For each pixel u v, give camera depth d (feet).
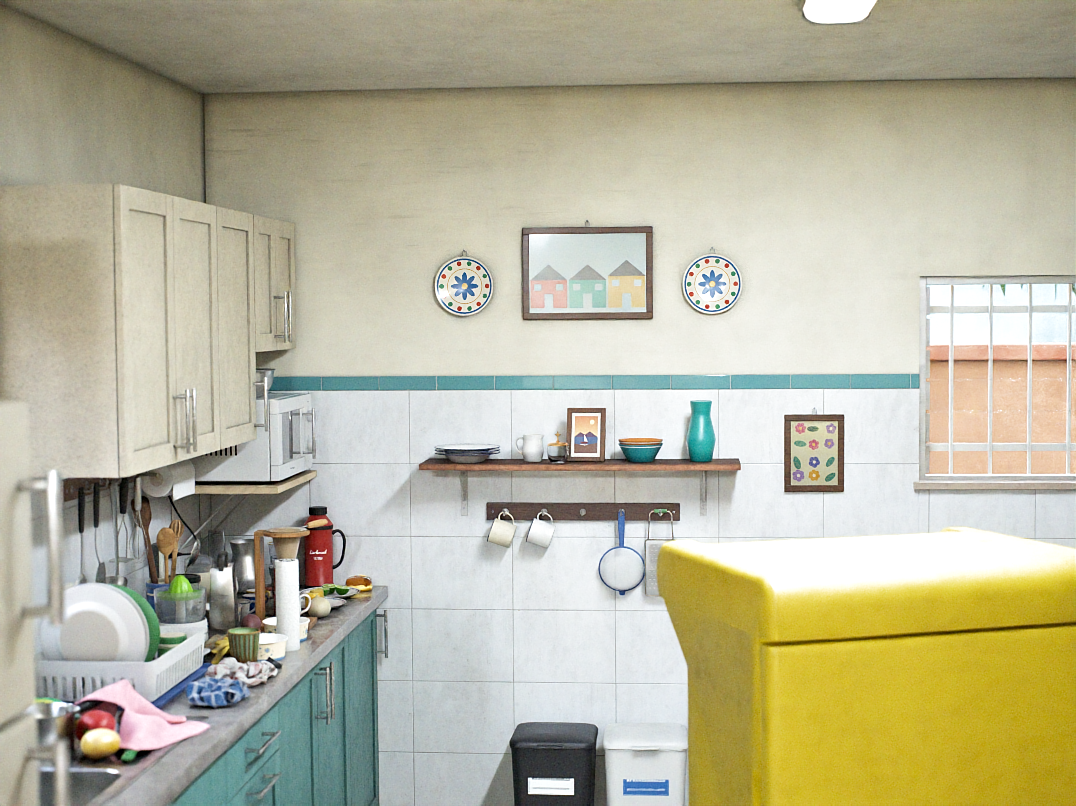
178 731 11.993
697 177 18.143
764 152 18.065
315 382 18.616
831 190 18.025
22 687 7.687
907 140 17.925
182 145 17.841
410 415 18.542
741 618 11.166
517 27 14.446
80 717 12.176
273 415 16.954
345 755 17.002
